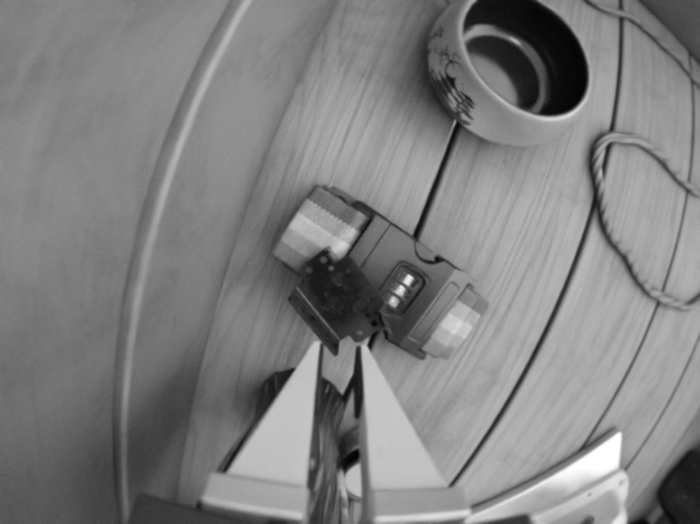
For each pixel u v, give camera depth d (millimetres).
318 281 212
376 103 227
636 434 272
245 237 242
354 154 232
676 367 258
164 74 82
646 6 191
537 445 269
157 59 75
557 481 263
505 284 245
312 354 148
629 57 209
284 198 238
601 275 243
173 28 74
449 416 263
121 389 128
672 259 242
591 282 244
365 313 215
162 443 198
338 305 217
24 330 57
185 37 82
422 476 92
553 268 243
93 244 82
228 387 261
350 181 235
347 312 215
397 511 77
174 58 82
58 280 69
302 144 232
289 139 231
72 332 80
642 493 297
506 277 244
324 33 218
